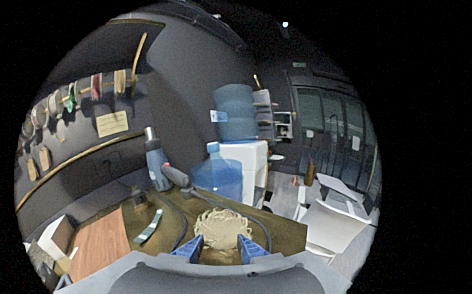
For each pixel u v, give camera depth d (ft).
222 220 0.568
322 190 3.488
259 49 2.854
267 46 2.203
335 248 0.513
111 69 0.593
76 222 0.793
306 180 4.802
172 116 1.613
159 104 1.392
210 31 1.108
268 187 5.946
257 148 1.559
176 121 1.691
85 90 0.405
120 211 1.040
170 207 0.990
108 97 0.798
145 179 1.512
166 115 1.536
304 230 0.420
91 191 0.978
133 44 0.376
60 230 0.420
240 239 0.356
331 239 0.633
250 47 2.336
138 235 0.695
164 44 0.852
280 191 5.256
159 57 0.984
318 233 0.885
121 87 0.670
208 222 0.595
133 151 1.346
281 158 2.762
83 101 0.557
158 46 0.820
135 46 0.430
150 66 0.993
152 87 1.201
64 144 0.556
